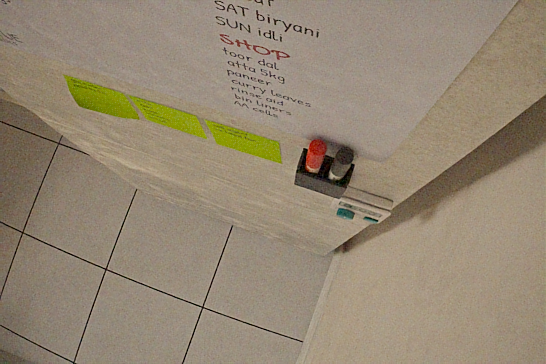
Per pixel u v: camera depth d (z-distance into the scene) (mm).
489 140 429
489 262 337
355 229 799
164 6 269
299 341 1449
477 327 315
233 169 659
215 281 1492
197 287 1487
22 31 386
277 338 1450
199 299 1478
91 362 1426
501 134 400
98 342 1443
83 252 1511
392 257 695
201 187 928
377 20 216
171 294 1482
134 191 1559
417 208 643
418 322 456
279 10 236
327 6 219
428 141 335
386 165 420
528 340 238
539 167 302
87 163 1582
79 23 331
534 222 284
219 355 1437
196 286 1488
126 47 350
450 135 312
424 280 491
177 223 1535
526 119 350
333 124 366
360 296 844
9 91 672
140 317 1464
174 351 1439
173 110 476
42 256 1506
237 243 1520
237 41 285
